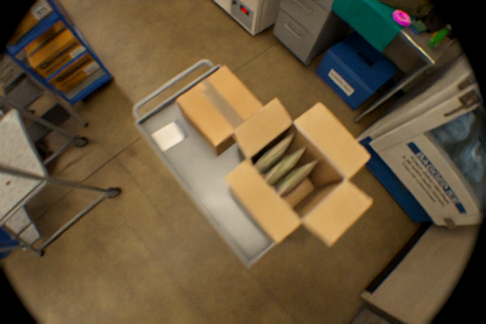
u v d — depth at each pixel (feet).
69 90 5.449
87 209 5.086
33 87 4.675
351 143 2.080
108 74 5.551
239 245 2.708
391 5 3.568
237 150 2.981
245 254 2.685
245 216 2.788
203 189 2.854
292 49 6.251
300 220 1.974
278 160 2.743
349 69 5.444
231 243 2.620
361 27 4.069
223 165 2.931
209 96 2.622
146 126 3.035
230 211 2.798
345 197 1.982
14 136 3.409
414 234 5.491
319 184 2.674
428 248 4.670
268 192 2.008
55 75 4.795
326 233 1.858
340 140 2.100
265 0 5.447
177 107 3.107
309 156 2.404
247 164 2.070
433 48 3.422
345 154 2.083
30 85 4.688
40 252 5.057
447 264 3.784
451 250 3.991
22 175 2.724
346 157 2.080
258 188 2.002
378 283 5.002
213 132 2.526
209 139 2.509
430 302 3.369
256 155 2.351
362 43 5.643
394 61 5.782
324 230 1.877
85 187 4.234
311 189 2.866
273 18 6.395
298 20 5.316
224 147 2.787
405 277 4.508
